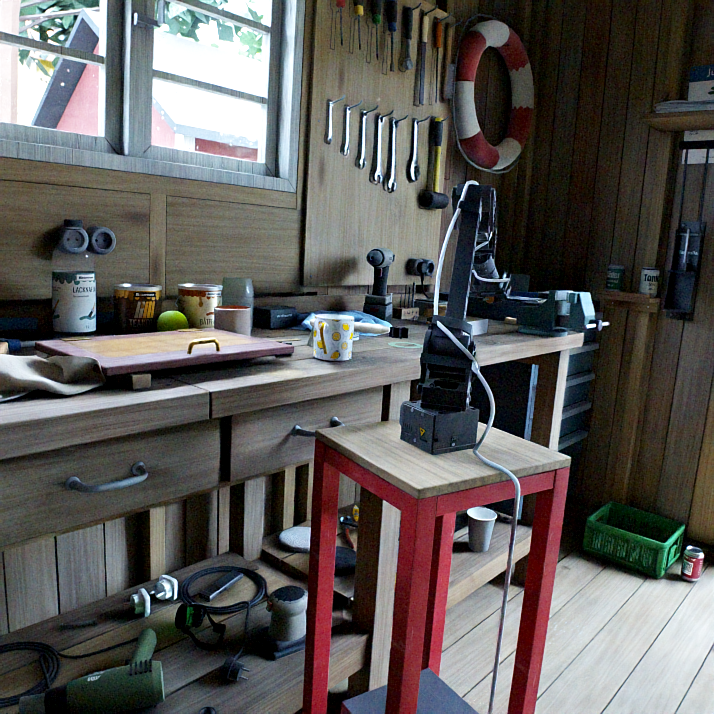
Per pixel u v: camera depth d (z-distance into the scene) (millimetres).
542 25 2610
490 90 2556
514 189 2732
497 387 2238
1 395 829
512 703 1109
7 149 1227
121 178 1415
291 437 1142
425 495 860
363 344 1476
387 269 1940
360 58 1893
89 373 927
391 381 1271
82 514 860
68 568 1518
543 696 1565
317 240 1885
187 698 1190
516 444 1076
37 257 1306
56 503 830
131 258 1467
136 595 1448
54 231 1324
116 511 900
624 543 2257
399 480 889
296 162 1794
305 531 1884
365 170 1991
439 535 1269
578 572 2215
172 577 1623
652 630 1873
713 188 2249
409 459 969
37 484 806
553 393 1983
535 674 1086
